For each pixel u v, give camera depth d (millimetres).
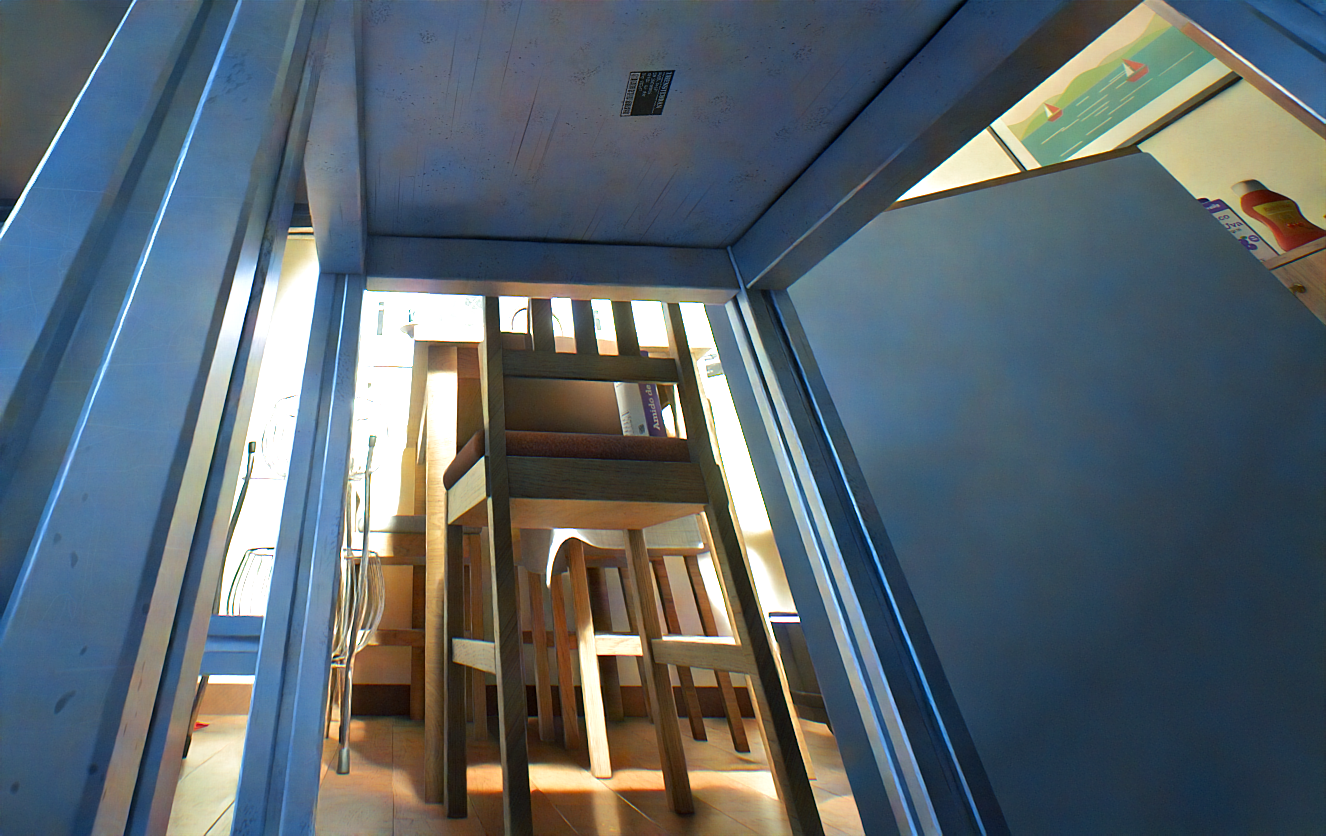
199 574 86
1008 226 996
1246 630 671
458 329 1549
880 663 345
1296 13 201
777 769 781
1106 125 2044
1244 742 635
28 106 892
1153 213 911
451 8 326
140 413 79
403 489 2393
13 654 63
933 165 364
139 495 73
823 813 998
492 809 1000
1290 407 743
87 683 62
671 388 1538
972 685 748
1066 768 681
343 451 400
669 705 1076
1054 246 950
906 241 1060
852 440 943
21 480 78
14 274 91
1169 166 1882
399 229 512
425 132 410
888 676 341
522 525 1221
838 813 999
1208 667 671
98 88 117
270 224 124
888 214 1100
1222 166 1759
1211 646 677
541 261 507
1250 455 738
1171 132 1881
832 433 428
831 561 385
